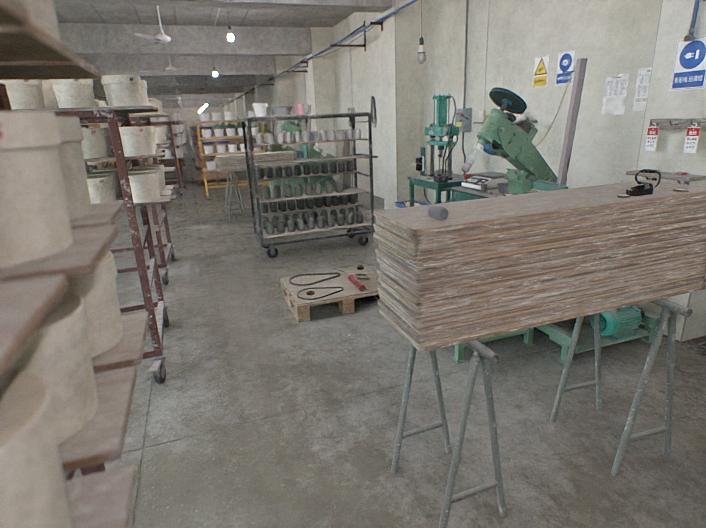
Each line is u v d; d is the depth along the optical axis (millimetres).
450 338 1401
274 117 4505
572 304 1540
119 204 885
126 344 852
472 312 1405
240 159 6788
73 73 754
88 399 627
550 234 1423
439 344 1393
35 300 400
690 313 1601
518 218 1358
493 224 1338
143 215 3135
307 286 3662
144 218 3142
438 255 1307
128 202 2347
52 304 419
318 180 8434
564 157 2614
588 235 1477
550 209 1419
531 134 2752
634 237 1549
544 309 1503
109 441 590
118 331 858
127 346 844
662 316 1658
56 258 529
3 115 471
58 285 443
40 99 2222
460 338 1414
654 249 1595
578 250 1481
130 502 502
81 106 2248
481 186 3771
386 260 1500
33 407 390
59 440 587
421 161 4690
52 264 506
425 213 1445
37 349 539
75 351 595
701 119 2528
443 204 1575
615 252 1534
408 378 1794
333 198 5308
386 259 1487
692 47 2538
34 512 377
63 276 464
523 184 2823
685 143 2591
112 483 520
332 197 5381
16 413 382
